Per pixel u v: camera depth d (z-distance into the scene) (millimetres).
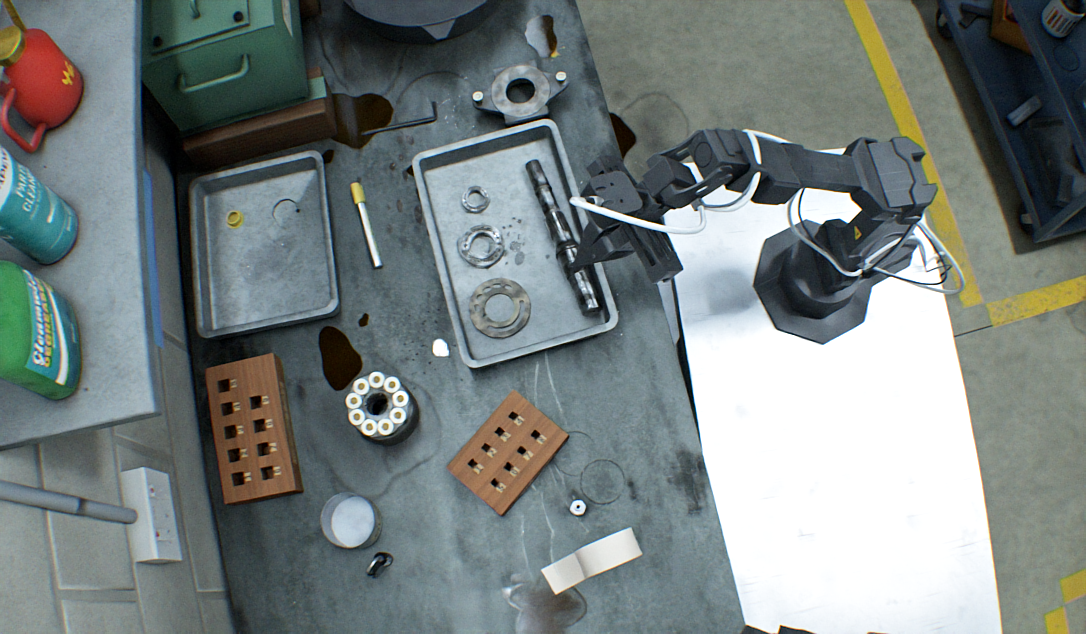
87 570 880
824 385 1472
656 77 2533
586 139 1486
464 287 1413
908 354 1486
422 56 1533
